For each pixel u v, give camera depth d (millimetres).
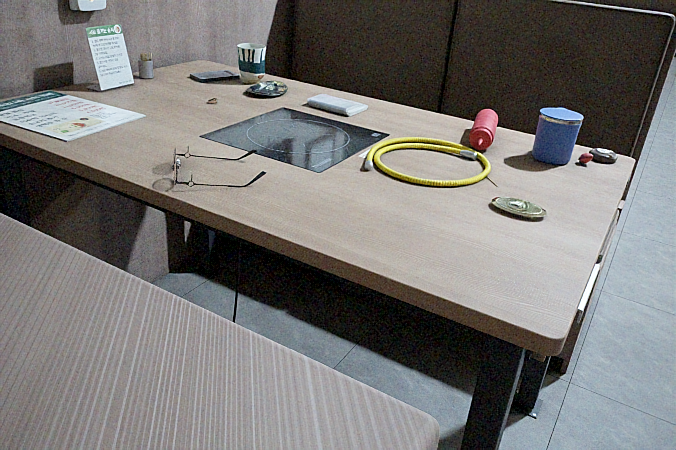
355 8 2035
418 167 1150
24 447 114
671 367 1803
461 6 1848
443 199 1020
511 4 1766
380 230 898
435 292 755
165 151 1123
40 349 139
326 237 864
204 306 1900
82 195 1637
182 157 1102
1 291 158
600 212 1022
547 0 1714
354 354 1744
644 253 2468
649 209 2893
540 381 1533
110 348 141
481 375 811
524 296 762
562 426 1548
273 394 132
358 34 2058
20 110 1265
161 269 2018
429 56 1955
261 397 131
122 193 1084
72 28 1460
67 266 172
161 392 130
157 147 1139
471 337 852
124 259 1851
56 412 122
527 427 1535
